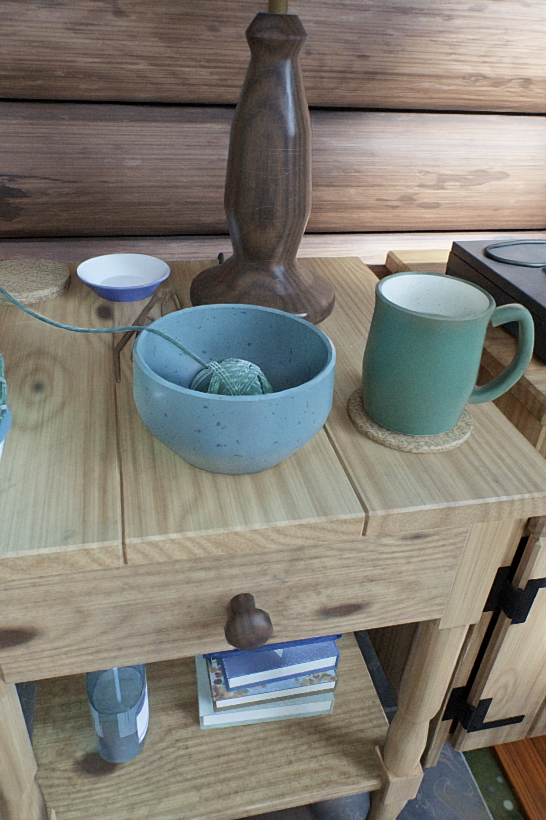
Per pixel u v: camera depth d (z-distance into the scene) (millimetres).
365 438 469
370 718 730
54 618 406
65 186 721
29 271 665
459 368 431
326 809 817
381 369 446
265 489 415
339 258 785
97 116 711
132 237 812
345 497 413
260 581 429
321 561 432
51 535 371
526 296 595
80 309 624
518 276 632
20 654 418
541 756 891
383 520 408
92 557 371
